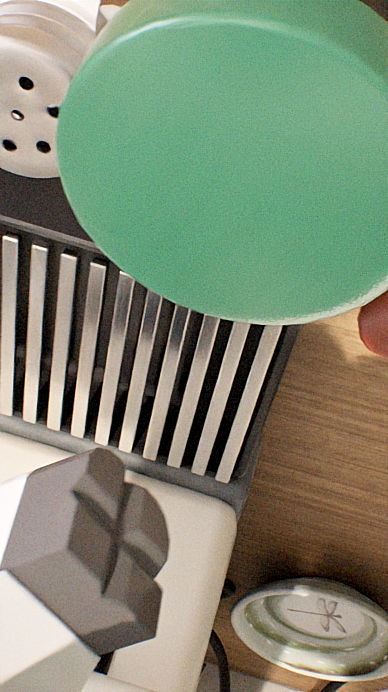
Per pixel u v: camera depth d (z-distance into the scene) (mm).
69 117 170
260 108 158
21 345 447
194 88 159
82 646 118
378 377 421
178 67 157
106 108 166
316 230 173
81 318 423
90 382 397
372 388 427
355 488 482
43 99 237
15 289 368
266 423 463
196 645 389
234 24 149
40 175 255
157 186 175
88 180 179
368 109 154
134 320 416
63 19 238
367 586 543
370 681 623
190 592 400
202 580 405
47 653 115
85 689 269
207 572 408
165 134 166
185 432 404
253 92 156
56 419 421
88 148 173
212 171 169
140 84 161
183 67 157
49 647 115
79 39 238
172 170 171
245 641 574
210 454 412
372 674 566
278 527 523
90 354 384
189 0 154
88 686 270
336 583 544
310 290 184
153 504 127
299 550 534
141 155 171
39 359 394
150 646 384
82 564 110
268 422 462
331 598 515
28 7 238
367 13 157
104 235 188
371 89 151
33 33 231
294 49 150
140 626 116
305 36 148
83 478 117
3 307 377
